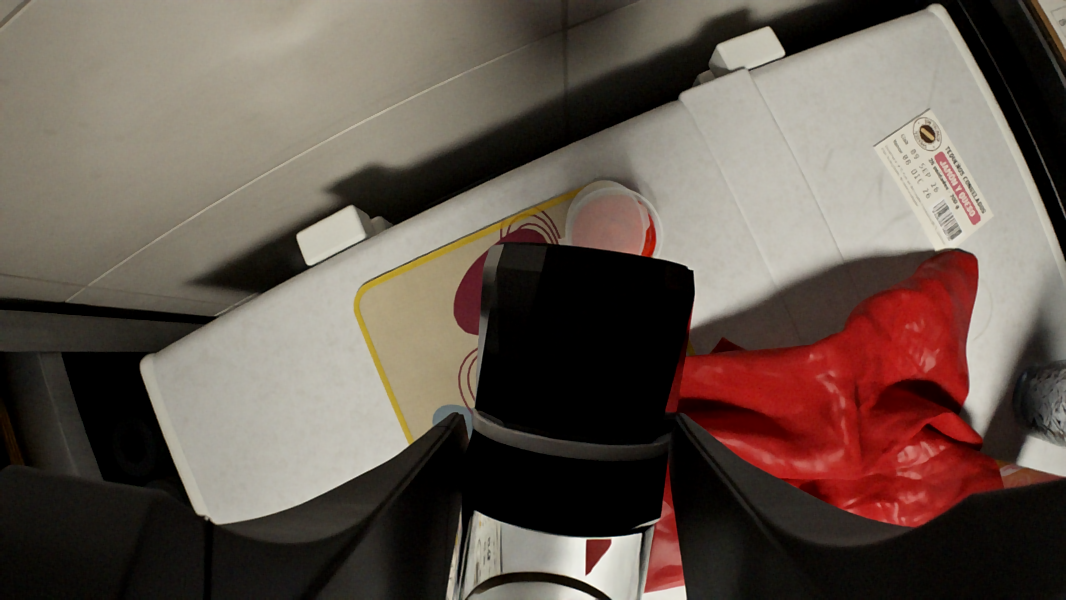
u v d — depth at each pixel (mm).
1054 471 424
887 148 442
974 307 435
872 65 448
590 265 124
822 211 445
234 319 460
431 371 447
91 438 738
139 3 228
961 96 443
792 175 446
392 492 96
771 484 97
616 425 126
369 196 626
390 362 449
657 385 130
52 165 295
